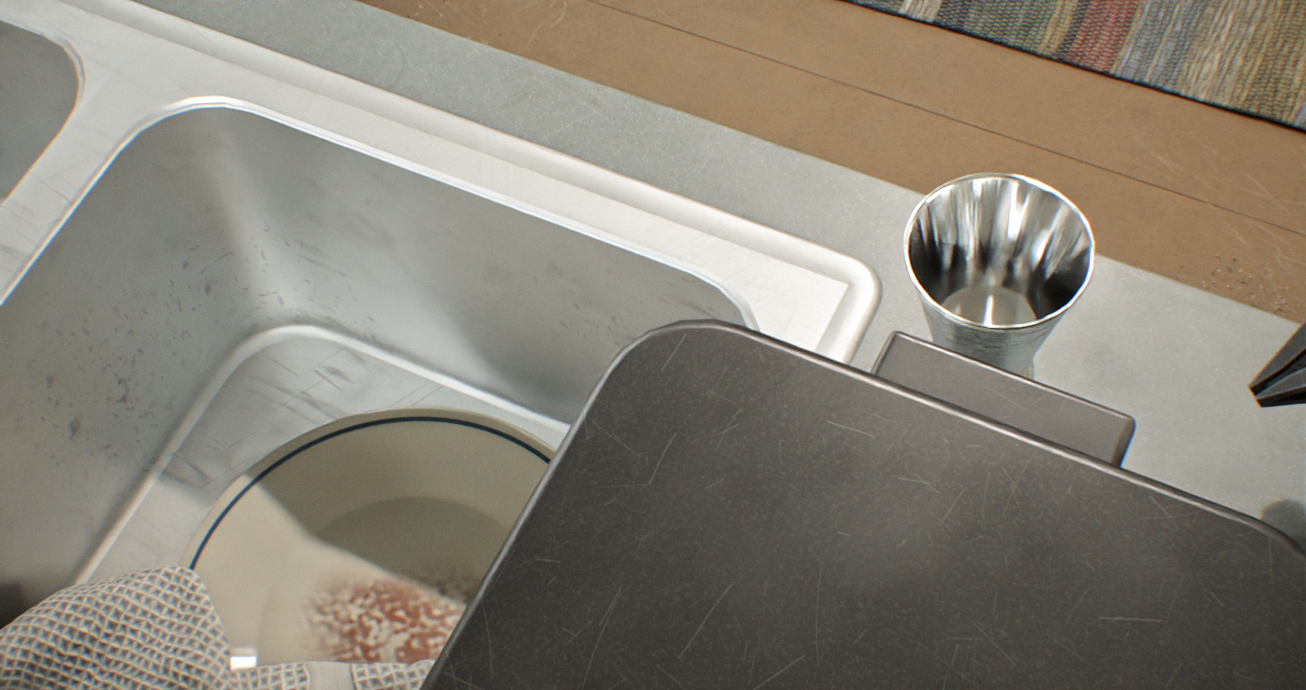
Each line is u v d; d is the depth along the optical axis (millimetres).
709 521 465
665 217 915
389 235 1010
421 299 1050
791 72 2142
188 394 1099
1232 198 2005
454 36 992
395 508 1057
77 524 1039
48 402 980
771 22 2185
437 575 1033
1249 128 2053
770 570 457
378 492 1062
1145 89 2092
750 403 482
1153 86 2086
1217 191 2011
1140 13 2144
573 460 477
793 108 2114
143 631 982
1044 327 768
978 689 437
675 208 916
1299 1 2135
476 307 1027
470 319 1041
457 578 1031
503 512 1048
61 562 1036
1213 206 2001
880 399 480
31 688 981
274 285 1103
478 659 450
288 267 1089
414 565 1037
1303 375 714
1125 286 878
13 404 955
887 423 476
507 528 1045
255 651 1016
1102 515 458
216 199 1035
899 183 2047
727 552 460
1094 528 456
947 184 794
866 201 915
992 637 443
